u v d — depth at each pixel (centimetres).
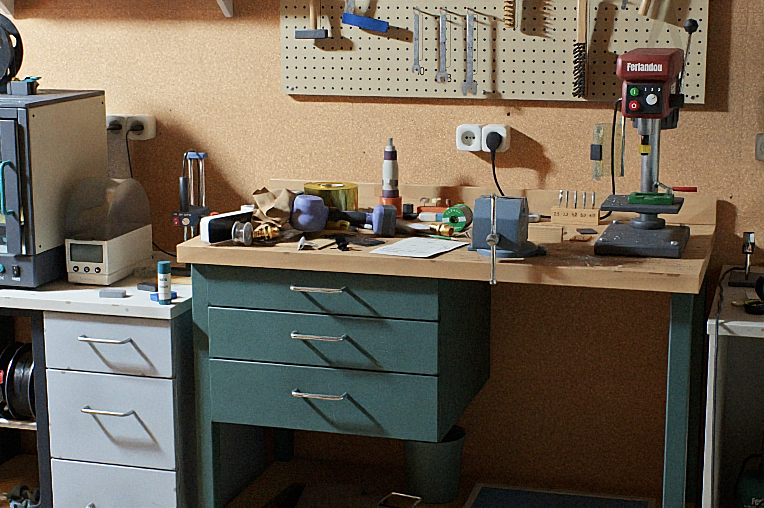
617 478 364.7
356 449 384.5
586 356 360.8
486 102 355.6
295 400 320.6
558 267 294.7
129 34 380.2
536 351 364.4
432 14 352.6
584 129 349.8
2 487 383.9
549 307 361.1
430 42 354.1
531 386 366.6
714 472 308.1
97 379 333.3
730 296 311.2
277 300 317.1
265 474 373.7
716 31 336.2
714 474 308.7
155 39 378.3
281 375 320.4
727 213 343.7
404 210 350.6
